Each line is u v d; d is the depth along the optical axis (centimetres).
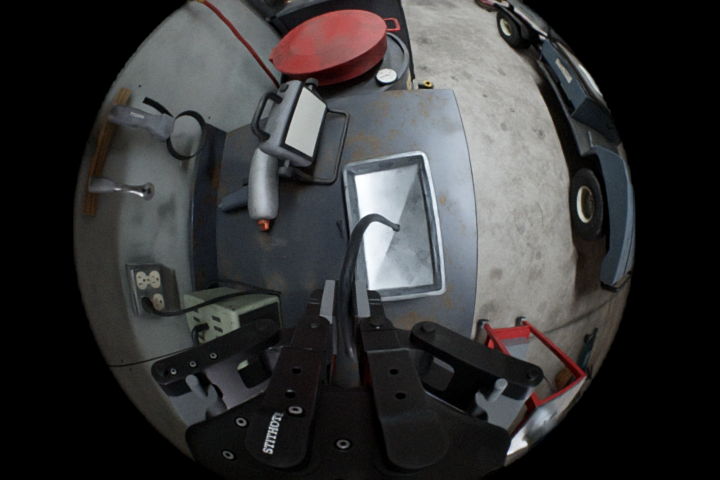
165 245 37.0
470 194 37.3
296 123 31.4
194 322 34.2
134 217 27.6
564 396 18.3
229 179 52.2
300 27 52.3
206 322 33.0
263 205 41.6
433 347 6.6
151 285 27.9
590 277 83.6
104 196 17.5
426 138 39.8
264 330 7.1
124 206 24.3
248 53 56.2
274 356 7.0
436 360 37.2
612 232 41.2
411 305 39.3
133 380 13.3
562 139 95.7
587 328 76.5
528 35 61.6
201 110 44.0
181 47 25.5
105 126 11.1
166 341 31.2
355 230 12.9
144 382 17.2
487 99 115.1
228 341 6.1
